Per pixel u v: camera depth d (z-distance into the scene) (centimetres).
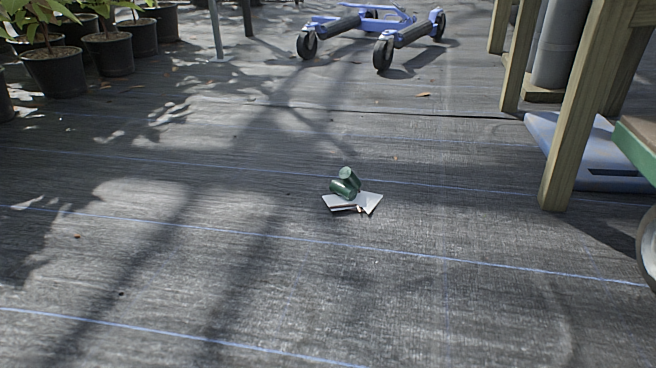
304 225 87.4
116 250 82.7
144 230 87.9
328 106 144.6
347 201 93.3
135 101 154.3
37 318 69.2
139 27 198.6
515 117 130.8
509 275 73.8
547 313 66.7
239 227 87.5
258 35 243.6
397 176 102.9
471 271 74.8
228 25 269.6
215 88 164.4
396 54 199.3
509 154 111.3
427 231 84.6
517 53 125.6
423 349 61.6
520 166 105.7
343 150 116.2
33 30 147.2
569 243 80.7
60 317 69.1
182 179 105.1
